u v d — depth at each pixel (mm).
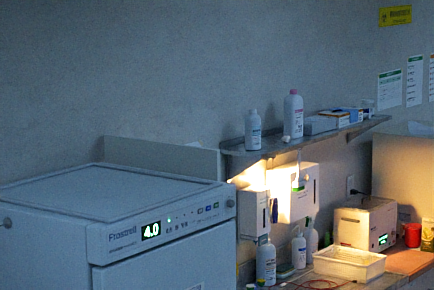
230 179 4133
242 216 4206
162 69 3716
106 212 2702
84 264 2599
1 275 2833
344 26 4808
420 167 4868
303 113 4587
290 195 4315
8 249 2792
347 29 4836
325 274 4451
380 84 5188
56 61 3265
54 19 3236
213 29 3947
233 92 4110
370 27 5027
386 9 5140
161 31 3686
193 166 3221
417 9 5451
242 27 4109
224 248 3004
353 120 4600
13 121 3141
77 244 2603
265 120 4332
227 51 4042
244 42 4133
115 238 2588
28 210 2735
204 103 3955
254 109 4006
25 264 2755
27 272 2756
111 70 3487
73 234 2606
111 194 2906
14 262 2785
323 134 4360
